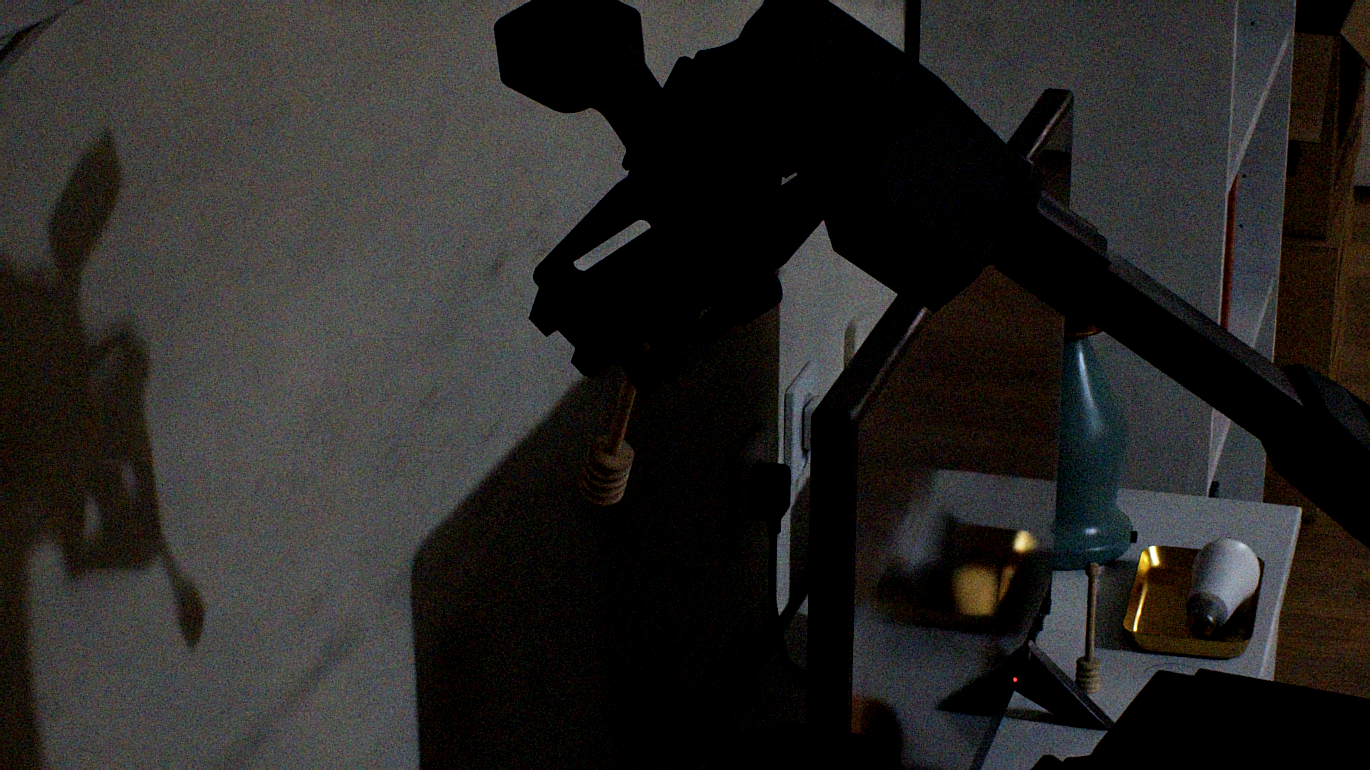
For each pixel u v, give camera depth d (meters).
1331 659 3.335
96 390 1.175
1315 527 3.716
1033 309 2.039
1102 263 1.025
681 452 2.065
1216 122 2.614
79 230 1.146
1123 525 2.506
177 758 1.286
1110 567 2.484
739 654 2.296
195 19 1.228
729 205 1.071
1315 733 0.763
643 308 1.097
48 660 1.156
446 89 1.533
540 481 1.758
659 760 2.092
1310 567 3.592
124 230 1.185
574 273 1.080
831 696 1.541
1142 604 2.403
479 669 1.682
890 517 1.601
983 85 2.669
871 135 1.003
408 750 1.579
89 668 1.192
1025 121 2.050
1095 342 2.724
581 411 1.825
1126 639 2.343
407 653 1.562
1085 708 2.185
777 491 2.235
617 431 1.224
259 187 1.313
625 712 1.992
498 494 1.684
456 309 1.584
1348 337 4.442
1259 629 2.359
